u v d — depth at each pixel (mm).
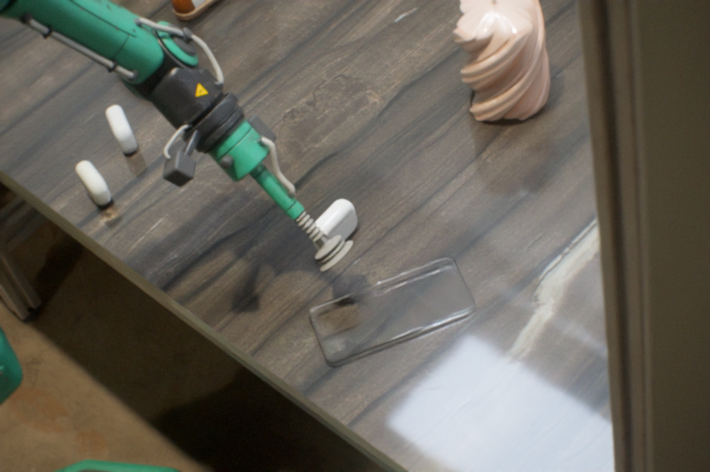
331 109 1604
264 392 2241
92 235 1550
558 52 1590
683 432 877
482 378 1315
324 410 1331
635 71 589
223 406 2239
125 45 1236
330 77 1641
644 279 707
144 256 1512
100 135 1659
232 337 1411
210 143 1308
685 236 714
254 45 1709
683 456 904
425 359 1344
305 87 1638
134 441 2228
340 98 1613
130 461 2203
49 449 2251
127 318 2405
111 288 2460
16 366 1298
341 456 2130
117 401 2289
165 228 1533
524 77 1472
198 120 1303
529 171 1477
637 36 571
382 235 1460
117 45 1231
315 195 1519
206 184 1565
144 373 2317
